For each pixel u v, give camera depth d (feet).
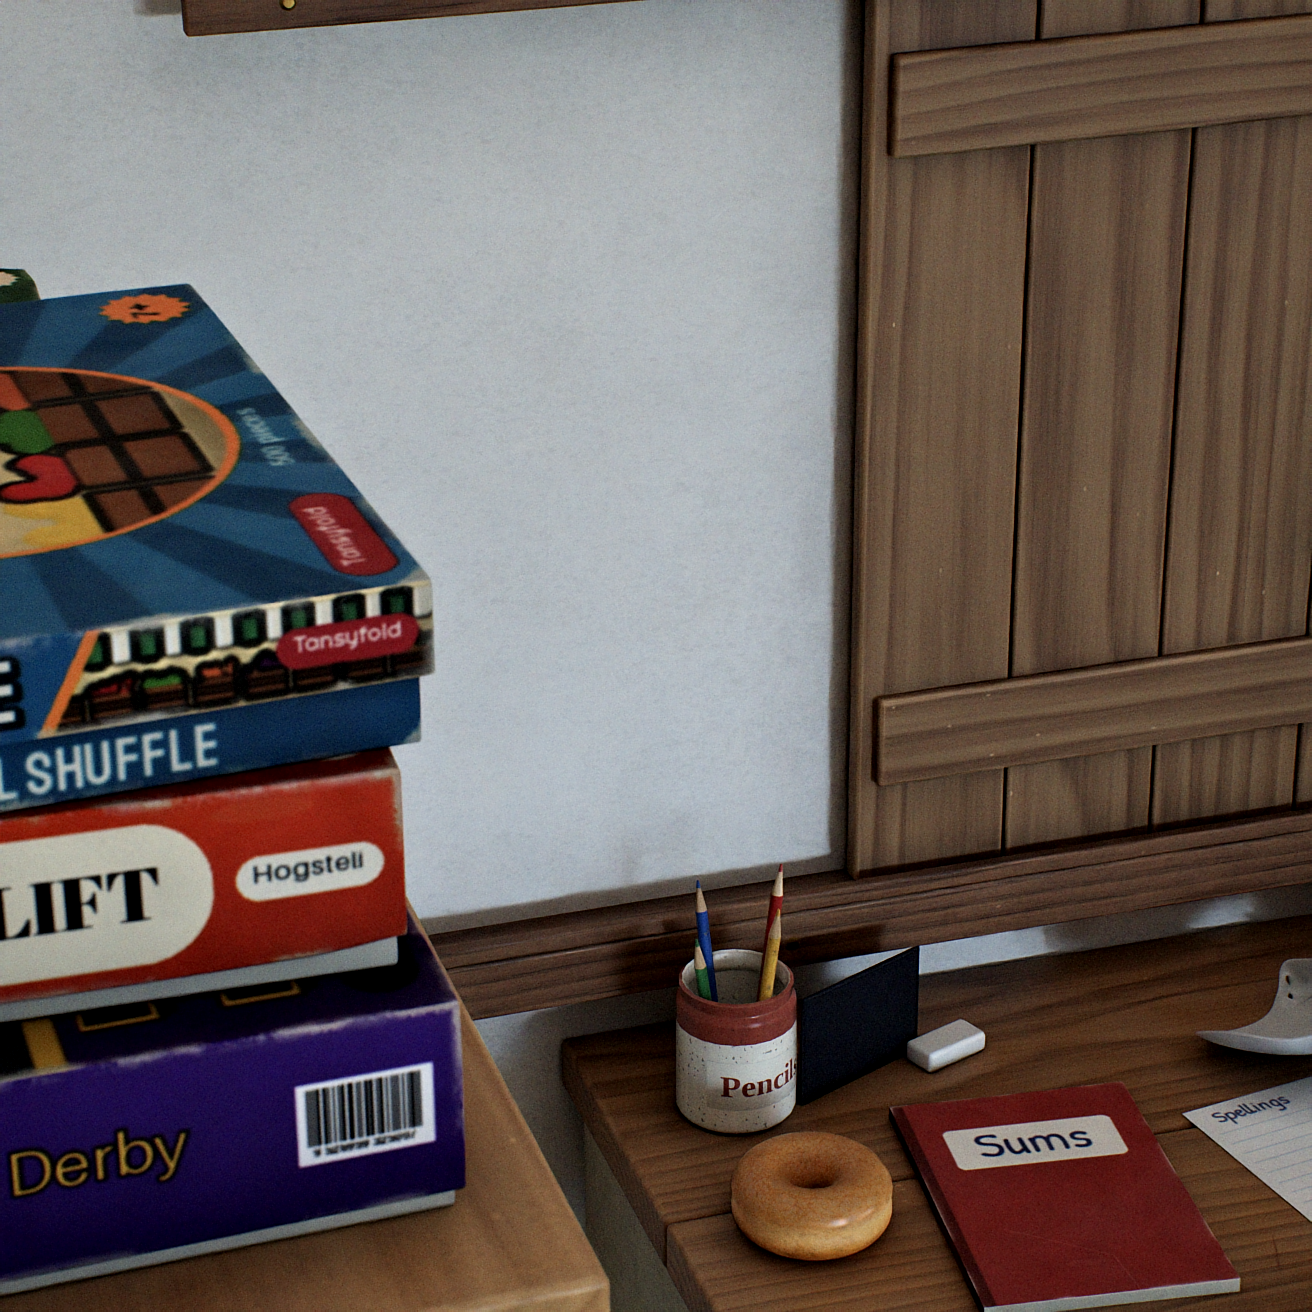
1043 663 7.068
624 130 6.425
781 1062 6.787
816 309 6.696
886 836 7.119
